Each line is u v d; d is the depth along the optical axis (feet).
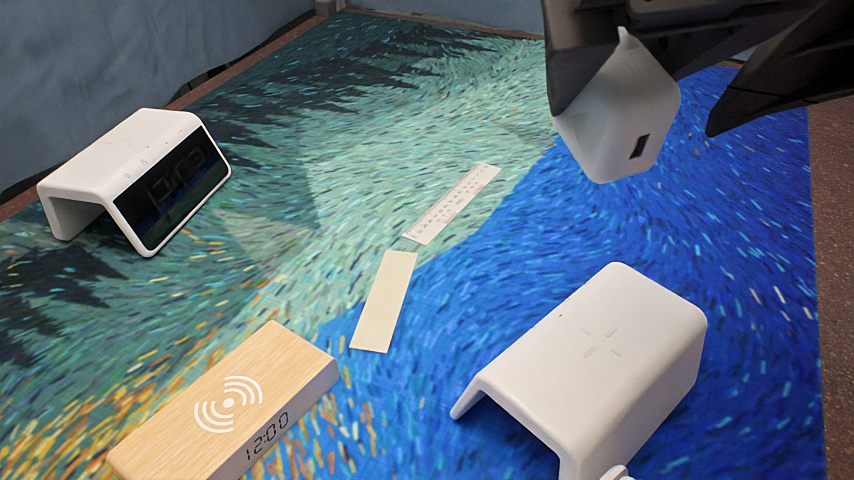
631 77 0.716
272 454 1.378
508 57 3.061
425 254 1.902
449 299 1.747
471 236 1.966
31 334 1.677
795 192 2.115
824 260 1.846
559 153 2.346
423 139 2.450
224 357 1.599
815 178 2.184
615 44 0.580
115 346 1.637
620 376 1.223
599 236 1.952
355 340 1.627
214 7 2.912
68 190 1.797
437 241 1.950
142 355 1.611
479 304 1.729
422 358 1.582
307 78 2.920
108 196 1.784
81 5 2.296
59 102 2.295
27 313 1.740
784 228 1.963
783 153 2.311
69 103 2.336
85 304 1.763
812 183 2.161
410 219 2.043
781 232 1.948
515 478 1.321
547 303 1.726
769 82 0.759
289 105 2.706
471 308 1.718
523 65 2.982
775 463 1.335
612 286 1.414
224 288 1.803
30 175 2.305
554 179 2.209
